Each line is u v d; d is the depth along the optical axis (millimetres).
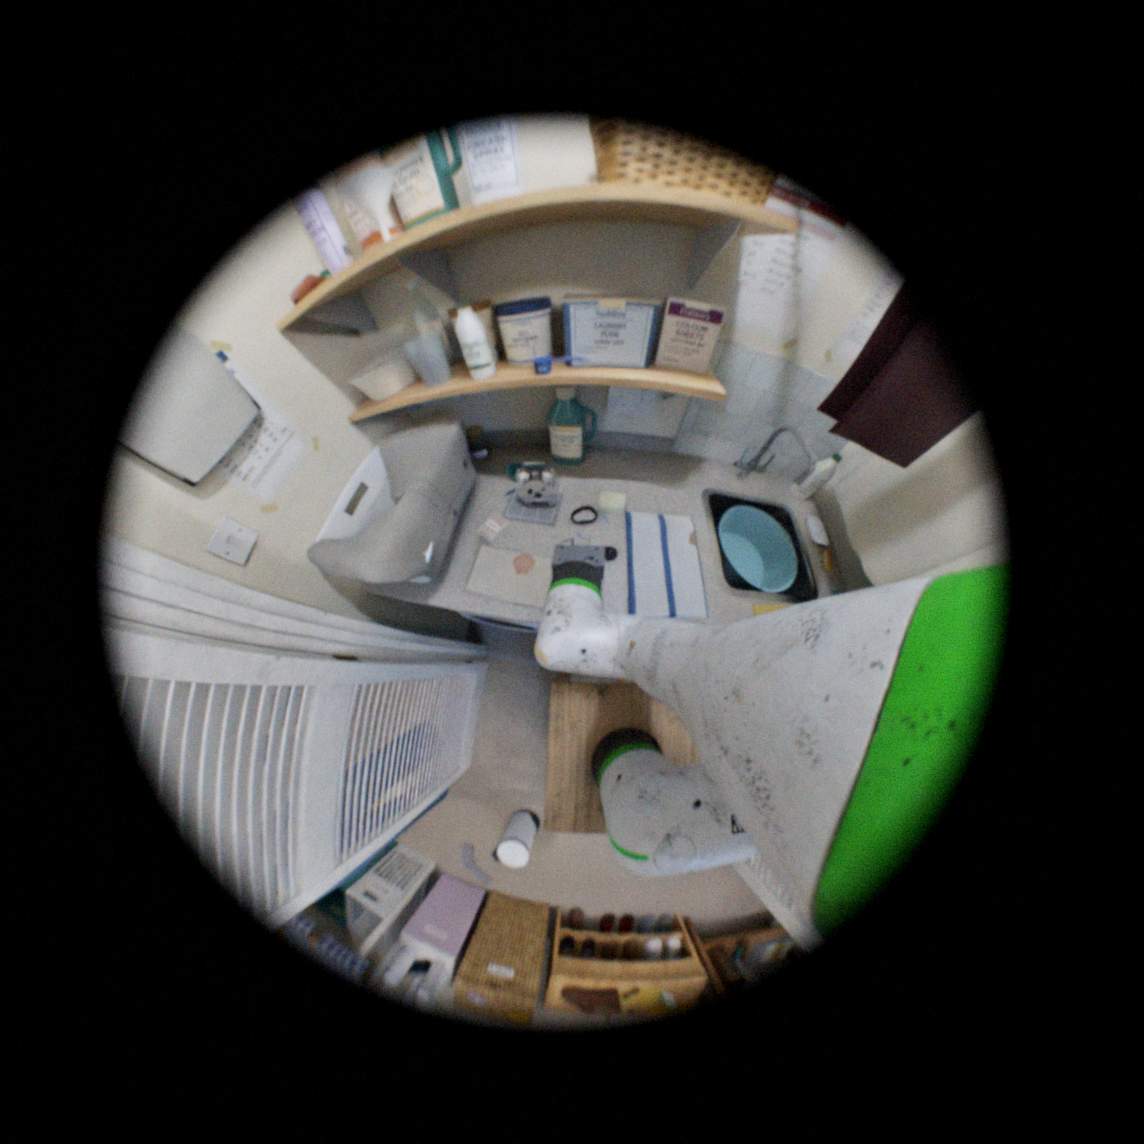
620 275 290
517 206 118
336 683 381
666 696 154
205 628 153
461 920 508
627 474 700
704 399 517
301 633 324
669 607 515
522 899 712
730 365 404
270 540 336
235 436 199
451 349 439
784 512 608
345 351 381
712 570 547
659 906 620
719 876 648
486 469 770
